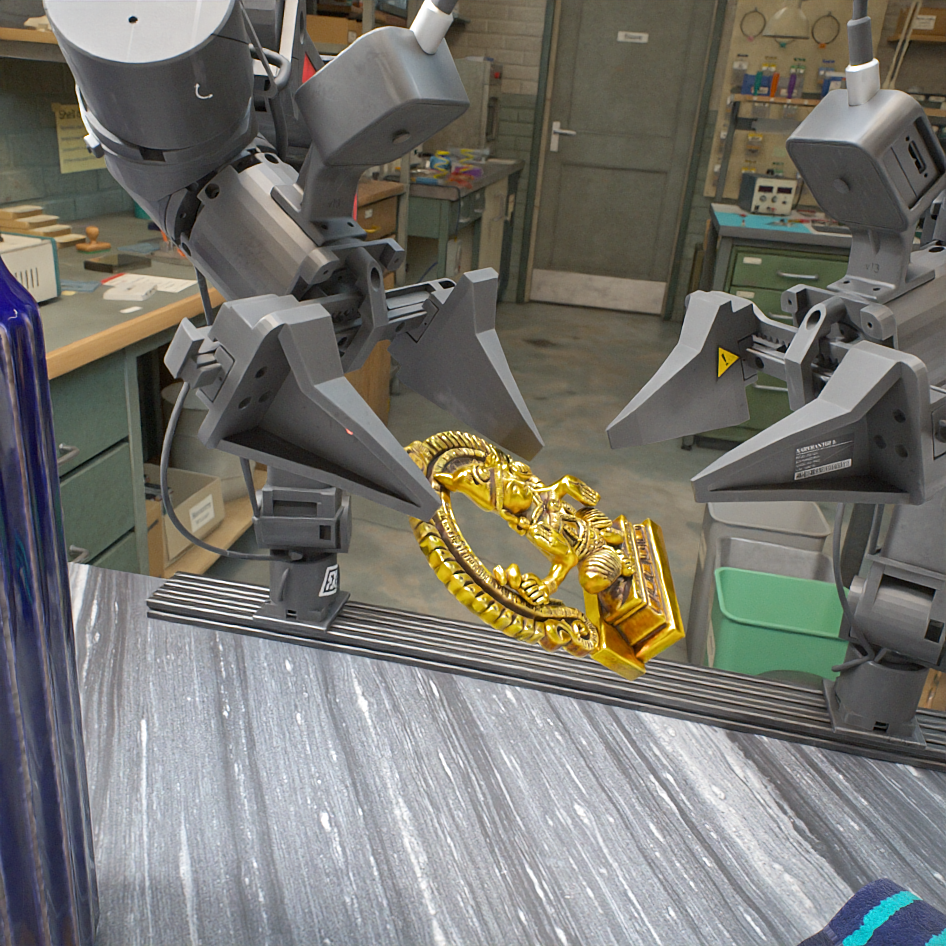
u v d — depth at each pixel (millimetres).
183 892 587
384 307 362
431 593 2437
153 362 2629
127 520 1564
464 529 2809
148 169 345
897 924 566
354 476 329
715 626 1754
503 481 347
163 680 782
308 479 756
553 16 5317
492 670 813
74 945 500
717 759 745
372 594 2409
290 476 754
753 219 3484
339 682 797
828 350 382
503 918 587
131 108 316
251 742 719
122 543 1562
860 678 749
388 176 3938
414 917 582
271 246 348
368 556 2600
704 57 5297
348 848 629
